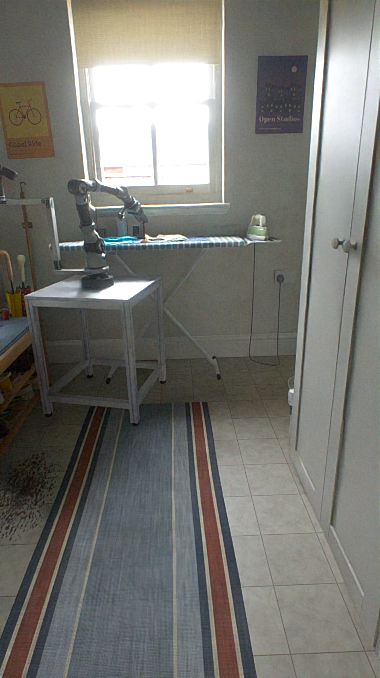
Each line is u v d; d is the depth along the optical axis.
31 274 2.818
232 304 2.920
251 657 1.069
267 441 1.997
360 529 1.146
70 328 2.956
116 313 2.925
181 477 1.756
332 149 1.255
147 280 2.318
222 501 1.612
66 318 2.930
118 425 2.169
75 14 2.353
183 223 2.723
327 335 1.353
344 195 1.158
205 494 1.652
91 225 2.056
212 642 1.107
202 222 2.723
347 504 1.233
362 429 1.111
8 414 2.213
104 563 1.356
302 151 2.588
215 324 2.969
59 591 1.264
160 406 2.351
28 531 1.501
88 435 2.087
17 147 2.543
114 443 2.012
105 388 2.600
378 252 0.989
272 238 2.769
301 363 1.632
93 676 1.037
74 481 1.751
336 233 1.246
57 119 2.499
